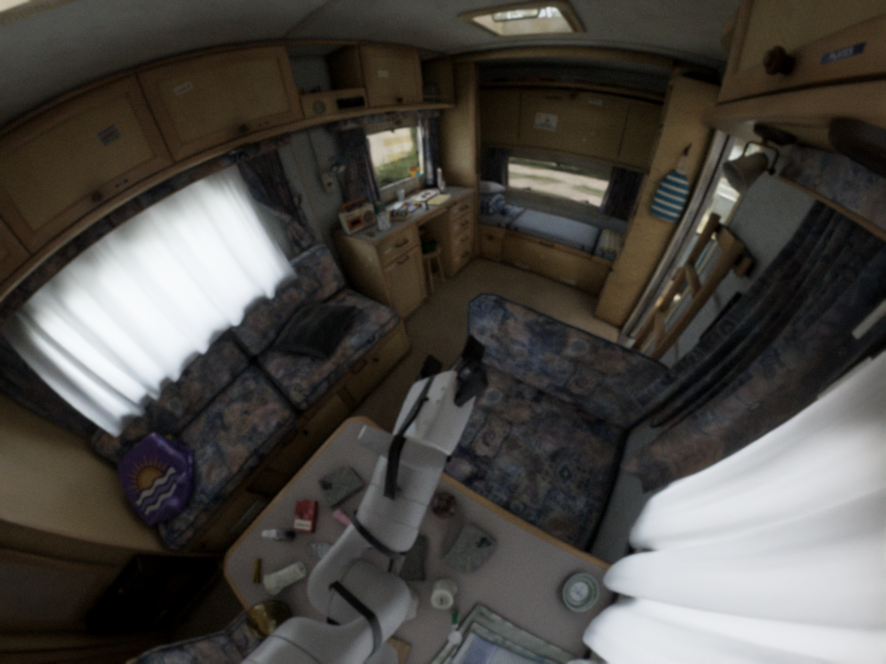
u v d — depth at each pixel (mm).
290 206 1236
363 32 715
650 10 337
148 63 287
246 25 380
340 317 1346
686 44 454
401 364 1793
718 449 302
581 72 1338
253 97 649
